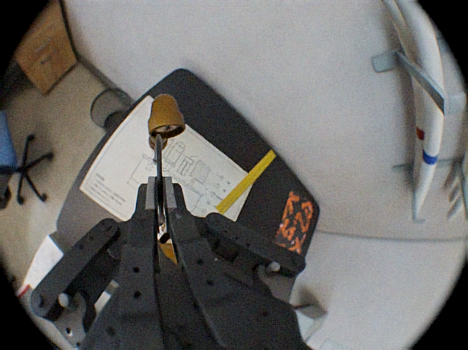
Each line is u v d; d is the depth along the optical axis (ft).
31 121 1.047
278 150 1.861
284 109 1.275
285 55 0.818
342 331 1.362
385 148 0.875
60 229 0.523
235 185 1.439
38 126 1.243
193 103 1.263
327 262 3.069
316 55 0.695
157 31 0.937
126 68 1.633
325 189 2.010
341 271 2.578
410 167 0.727
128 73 1.739
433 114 0.203
